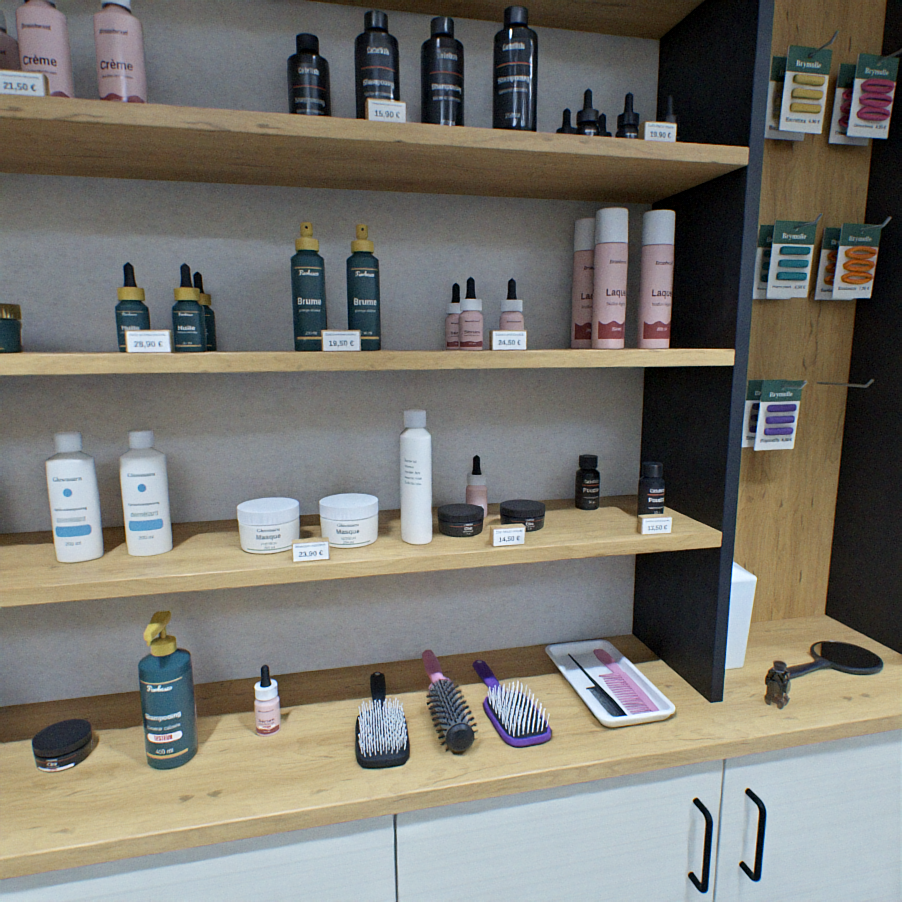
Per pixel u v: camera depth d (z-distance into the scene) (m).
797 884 1.025
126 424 1.004
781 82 1.109
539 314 1.125
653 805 0.934
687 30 1.012
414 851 0.857
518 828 0.888
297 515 0.911
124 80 0.772
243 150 0.810
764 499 1.276
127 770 0.872
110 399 0.993
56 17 0.755
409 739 0.937
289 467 1.071
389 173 0.923
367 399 1.082
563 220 1.107
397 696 1.051
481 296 1.097
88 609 1.037
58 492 0.833
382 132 0.774
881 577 1.218
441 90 0.849
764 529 1.288
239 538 0.956
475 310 0.924
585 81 1.076
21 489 0.985
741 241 0.908
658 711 0.971
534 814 0.890
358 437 1.089
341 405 1.074
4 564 0.847
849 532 1.286
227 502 1.058
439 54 0.842
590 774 0.886
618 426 1.195
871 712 1.000
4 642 1.016
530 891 0.910
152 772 0.867
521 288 1.110
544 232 1.103
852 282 1.154
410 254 1.058
